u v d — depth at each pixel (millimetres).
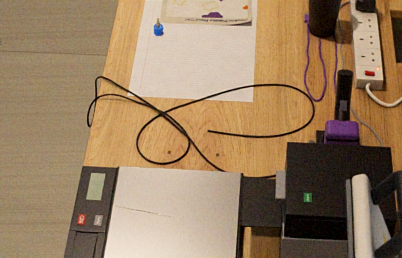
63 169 3052
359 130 2114
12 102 3268
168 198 1922
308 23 2366
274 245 1887
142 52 2292
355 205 1377
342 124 1979
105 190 1949
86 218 1897
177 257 1818
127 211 1897
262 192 1875
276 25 2369
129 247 1834
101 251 1839
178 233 1859
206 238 1851
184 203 1913
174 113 2146
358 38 2291
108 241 1844
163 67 2254
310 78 2232
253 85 2207
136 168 1979
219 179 1959
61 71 3381
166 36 2334
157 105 2164
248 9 2411
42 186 3000
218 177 1963
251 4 2426
